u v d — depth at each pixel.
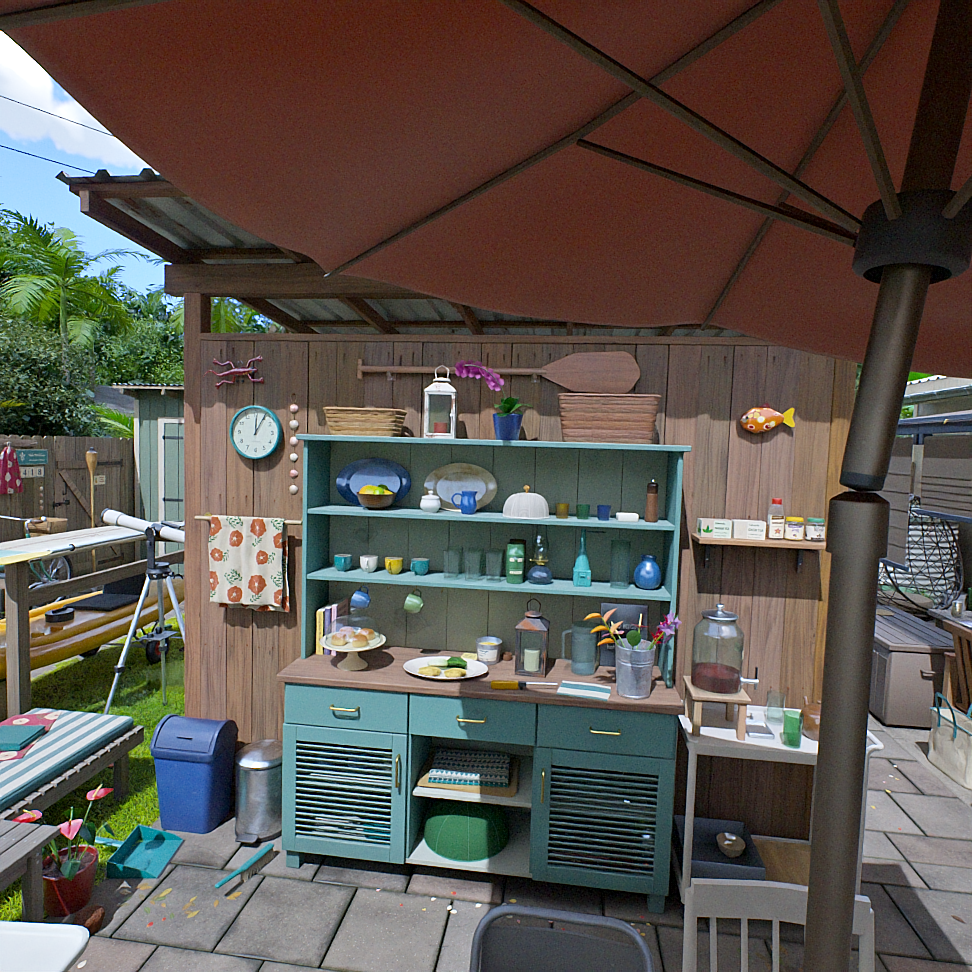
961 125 0.511
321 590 2.881
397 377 2.874
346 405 2.913
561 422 2.572
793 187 0.539
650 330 4.379
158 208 2.719
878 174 0.475
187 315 2.994
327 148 0.856
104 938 2.234
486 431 2.833
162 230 2.902
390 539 2.908
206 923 2.317
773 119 0.826
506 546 2.837
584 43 0.554
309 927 2.313
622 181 0.978
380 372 2.881
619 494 2.756
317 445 2.768
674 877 2.648
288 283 2.918
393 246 1.355
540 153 0.927
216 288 2.966
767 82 0.771
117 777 3.065
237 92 0.731
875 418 0.530
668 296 1.300
